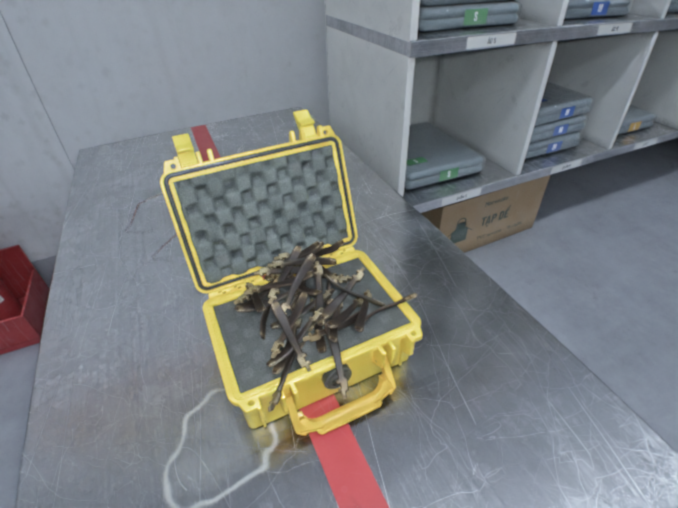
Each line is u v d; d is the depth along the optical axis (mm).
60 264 592
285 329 377
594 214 1434
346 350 378
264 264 455
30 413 400
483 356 445
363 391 416
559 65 1257
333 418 377
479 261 1245
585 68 1178
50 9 808
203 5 930
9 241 1054
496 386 415
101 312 512
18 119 901
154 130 1054
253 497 337
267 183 432
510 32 781
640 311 1062
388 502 331
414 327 398
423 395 410
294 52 1089
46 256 1125
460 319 489
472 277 547
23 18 796
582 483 335
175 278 561
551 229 1368
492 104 1072
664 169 1701
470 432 377
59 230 1098
